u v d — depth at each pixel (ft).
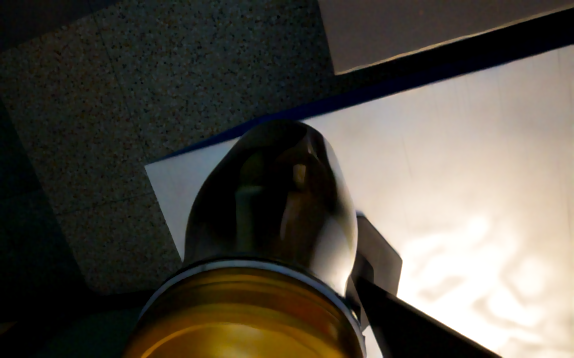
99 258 5.048
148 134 4.291
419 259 1.646
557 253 1.505
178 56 3.925
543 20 3.117
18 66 4.399
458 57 3.345
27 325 4.377
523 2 0.882
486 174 1.473
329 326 0.181
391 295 0.217
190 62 3.916
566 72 1.306
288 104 3.824
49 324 4.574
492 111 1.398
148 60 4.013
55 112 4.482
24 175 4.894
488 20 0.909
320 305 0.194
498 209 1.504
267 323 0.170
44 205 4.977
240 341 0.176
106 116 4.341
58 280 5.358
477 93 1.391
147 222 4.679
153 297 0.212
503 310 1.632
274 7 3.563
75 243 5.062
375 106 1.488
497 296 1.619
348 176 1.602
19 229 5.218
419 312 0.189
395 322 0.189
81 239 5.015
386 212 1.614
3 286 5.667
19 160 4.835
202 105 4.035
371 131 1.522
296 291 0.192
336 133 1.556
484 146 1.442
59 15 4.081
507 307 1.624
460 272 1.622
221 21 3.715
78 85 4.298
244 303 0.171
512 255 1.549
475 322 1.680
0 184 5.038
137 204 4.628
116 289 5.155
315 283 0.202
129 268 4.982
